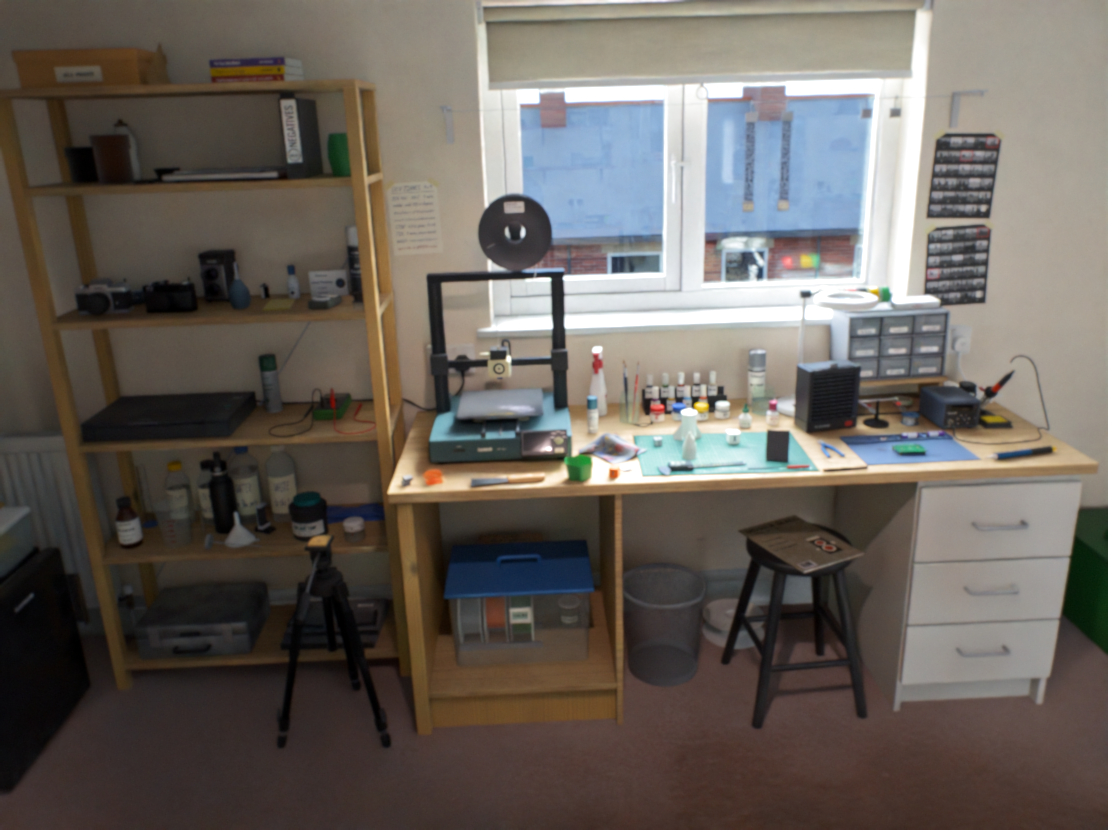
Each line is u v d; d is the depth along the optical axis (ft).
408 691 8.705
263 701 8.618
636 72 8.410
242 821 7.135
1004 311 9.122
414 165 8.441
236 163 8.372
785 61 8.432
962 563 7.676
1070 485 7.483
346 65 8.143
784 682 8.665
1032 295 9.081
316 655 8.833
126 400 8.737
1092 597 9.064
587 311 9.489
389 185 8.486
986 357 9.270
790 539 8.130
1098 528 9.306
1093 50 8.361
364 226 7.545
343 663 9.188
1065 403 9.466
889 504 8.115
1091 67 8.408
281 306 8.091
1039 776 7.356
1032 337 9.221
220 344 8.905
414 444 8.218
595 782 7.438
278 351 8.951
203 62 8.087
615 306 9.484
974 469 7.289
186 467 9.298
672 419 8.680
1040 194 8.763
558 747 7.866
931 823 6.907
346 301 8.268
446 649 8.575
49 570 8.065
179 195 8.442
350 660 8.494
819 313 9.127
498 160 8.968
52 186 7.561
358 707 8.489
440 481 7.336
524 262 7.772
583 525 9.689
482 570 8.394
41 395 8.995
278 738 7.928
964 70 8.371
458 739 8.008
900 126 8.996
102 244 8.555
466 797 7.315
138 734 8.199
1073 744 7.709
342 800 7.321
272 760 7.811
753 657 9.078
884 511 8.238
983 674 8.041
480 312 8.908
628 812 7.108
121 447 8.075
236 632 8.796
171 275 8.673
